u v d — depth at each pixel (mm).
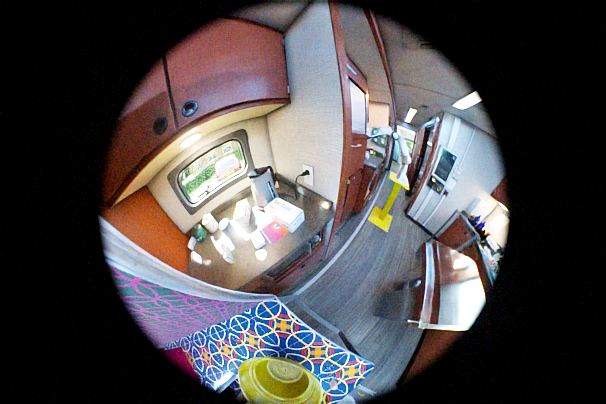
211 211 552
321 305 738
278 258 386
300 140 456
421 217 1058
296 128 423
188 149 252
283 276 630
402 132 2719
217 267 320
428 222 907
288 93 282
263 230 495
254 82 150
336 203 517
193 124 115
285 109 379
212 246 407
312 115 317
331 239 786
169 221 239
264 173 489
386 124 971
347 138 300
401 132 2774
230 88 115
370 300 639
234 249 410
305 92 246
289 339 154
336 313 627
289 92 280
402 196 1875
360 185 1276
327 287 905
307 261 748
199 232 396
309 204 608
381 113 893
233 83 106
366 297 689
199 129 168
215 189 546
